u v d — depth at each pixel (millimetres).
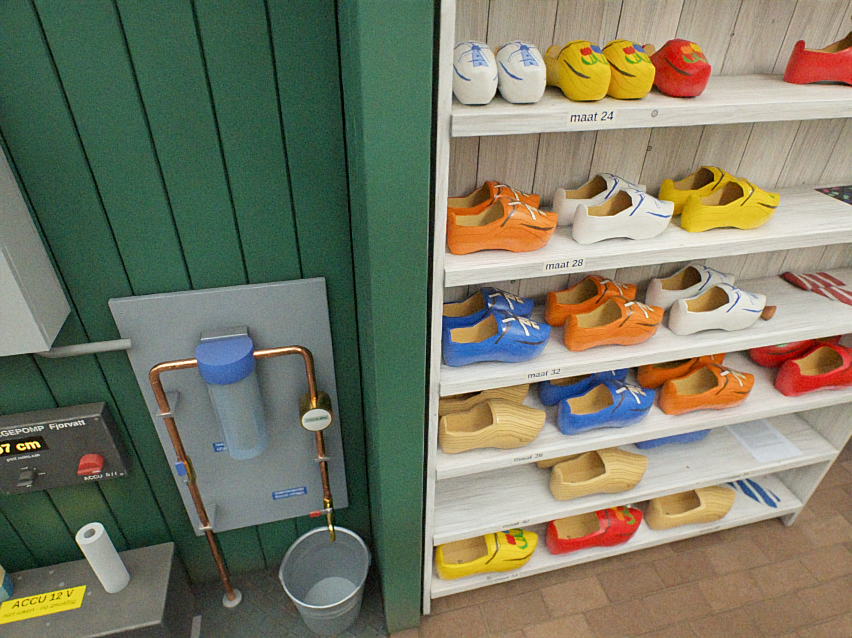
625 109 897
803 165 1381
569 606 1738
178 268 1151
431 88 783
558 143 1180
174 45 927
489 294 1249
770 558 1893
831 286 1531
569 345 1251
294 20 949
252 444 1338
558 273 1057
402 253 921
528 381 1208
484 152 1149
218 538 1668
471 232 1012
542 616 1709
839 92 1048
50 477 1314
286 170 1092
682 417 1479
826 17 1168
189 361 1183
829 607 1752
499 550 1598
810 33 1180
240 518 1612
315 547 1711
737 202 1120
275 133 1046
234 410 1259
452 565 1600
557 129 887
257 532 1706
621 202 1125
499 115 850
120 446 1345
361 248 1050
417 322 1011
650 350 1267
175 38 921
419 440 1196
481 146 1140
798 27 1165
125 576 1453
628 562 1868
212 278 1182
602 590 1786
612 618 1708
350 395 1471
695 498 1891
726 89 1049
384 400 1102
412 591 1547
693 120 940
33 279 1000
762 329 1349
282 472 1546
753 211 1133
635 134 1213
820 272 1600
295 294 1234
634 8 1058
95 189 1026
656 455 1728
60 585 1457
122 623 1378
